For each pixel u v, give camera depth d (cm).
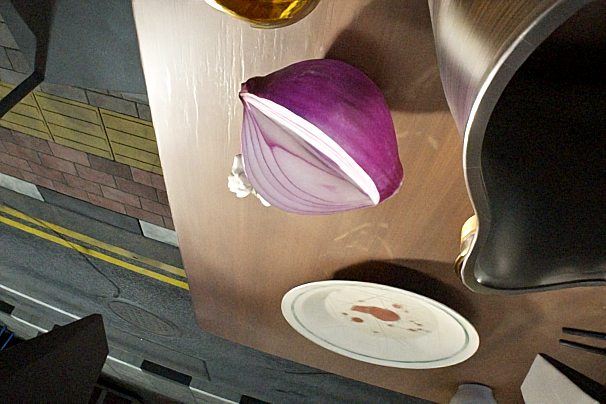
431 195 25.8
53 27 60.3
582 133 14.9
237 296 46.9
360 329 43.7
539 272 11.5
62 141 172.2
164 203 188.3
